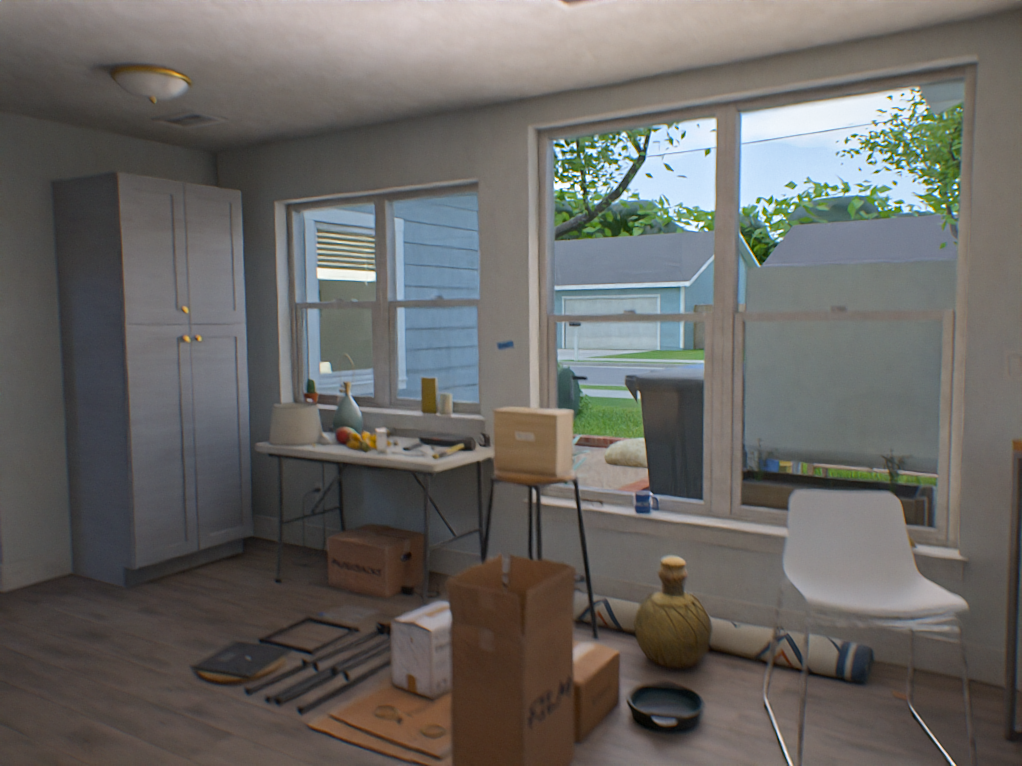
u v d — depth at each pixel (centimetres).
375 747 271.2
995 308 308.3
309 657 345.6
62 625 386.4
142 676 329.9
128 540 434.8
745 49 335.7
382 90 389.8
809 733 280.3
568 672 258.7
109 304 428.6
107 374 434.1
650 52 337.7
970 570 319.0
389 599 415.0
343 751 270.9
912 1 287.9
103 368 435.6
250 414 533.1
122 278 420.9
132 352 426.2
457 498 448.5
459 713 249.9
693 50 335.9
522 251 415.2
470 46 327.8
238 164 521.7
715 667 332.2
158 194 436.2
